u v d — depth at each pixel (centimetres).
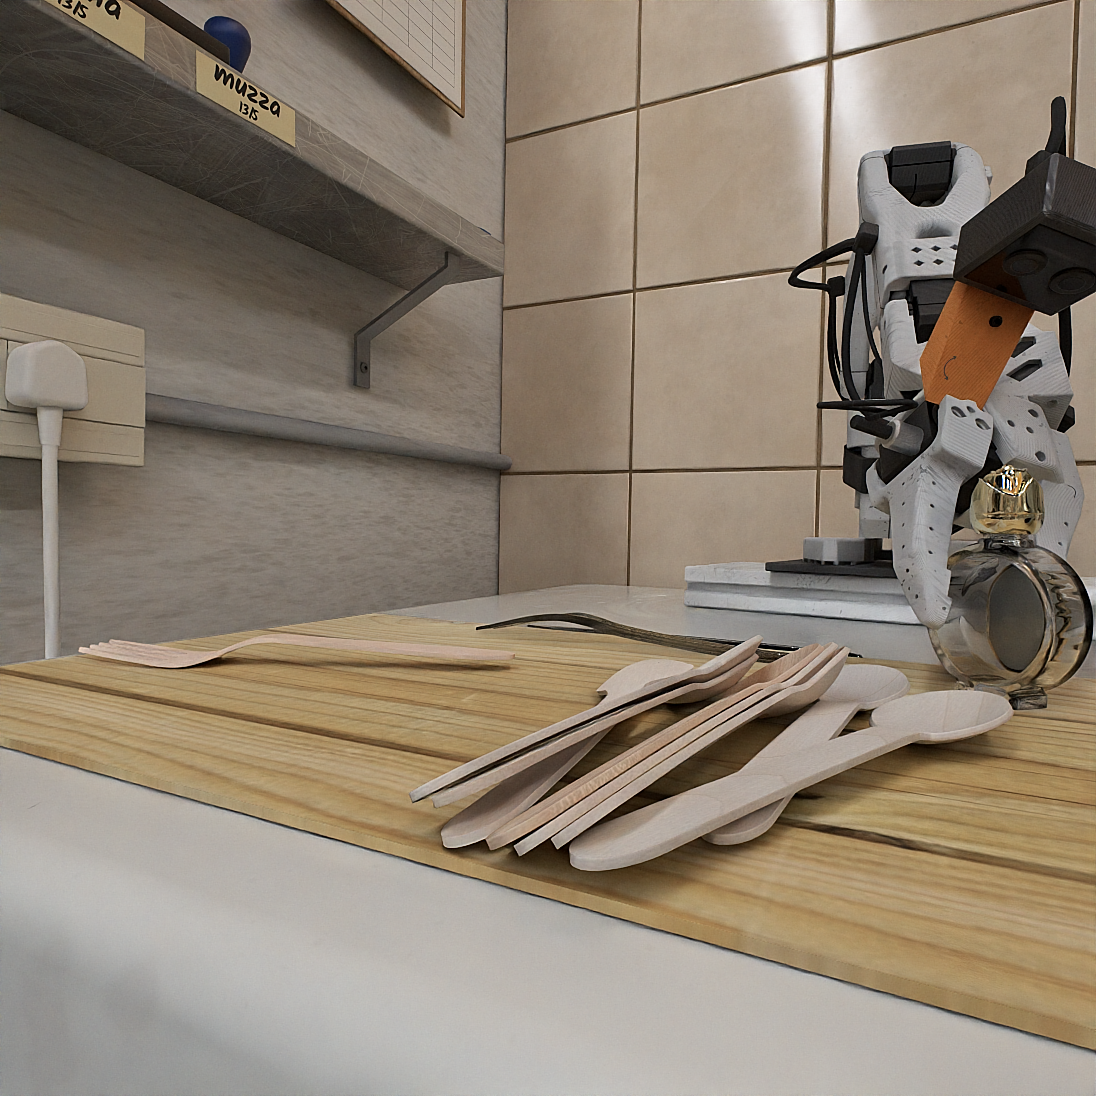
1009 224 24.3
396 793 15.7
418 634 38.1
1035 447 27.7
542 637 37.8
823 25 73.4
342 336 67.6
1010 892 11.9
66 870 13.0
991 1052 8.7
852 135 72.4
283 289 61.5
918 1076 8.3
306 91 63.1
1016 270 25.2
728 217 78.0
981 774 17.7
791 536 75.7
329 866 13.0
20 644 44.8
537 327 88.7
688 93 79.9
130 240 50.0
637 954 10.5
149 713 21.8
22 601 44.8
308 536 64.7
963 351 27.5
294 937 10.9
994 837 14.0
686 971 10.1
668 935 11.0
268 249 60.1
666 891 11.7
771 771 14.8
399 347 74.7
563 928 11.2
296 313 62.8
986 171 40.1
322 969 10.3
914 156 41.3
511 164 90.0
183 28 41.0
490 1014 9.3
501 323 91.0
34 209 44.8
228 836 14.2
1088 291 25.4
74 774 17.4
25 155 44.2
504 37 90.1
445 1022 9.3
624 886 11.9
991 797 16.1
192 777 16.5
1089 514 64.2
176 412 51.0
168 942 11.2
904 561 26.2
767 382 76.5
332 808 14.8
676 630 43.5
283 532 62.3
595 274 85.1
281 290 61.4
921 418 28.8
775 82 75.6
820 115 73.7
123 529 50.2
